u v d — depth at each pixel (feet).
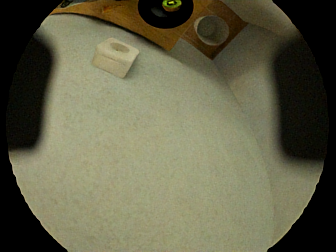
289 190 0.856
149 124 0.627
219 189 0.636
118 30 1.139
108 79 0.637
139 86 0.754
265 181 1.091
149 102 0.721
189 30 3.103
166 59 1.292
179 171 0.564
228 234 0.468
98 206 0.306
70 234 0.183
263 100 1.694
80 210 0.263
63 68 0.488
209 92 1.434
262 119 1.622
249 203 0.715
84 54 0.633
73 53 0.581
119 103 0.592
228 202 0.613
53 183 0.254
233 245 0.425
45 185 0.229
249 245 0.454
